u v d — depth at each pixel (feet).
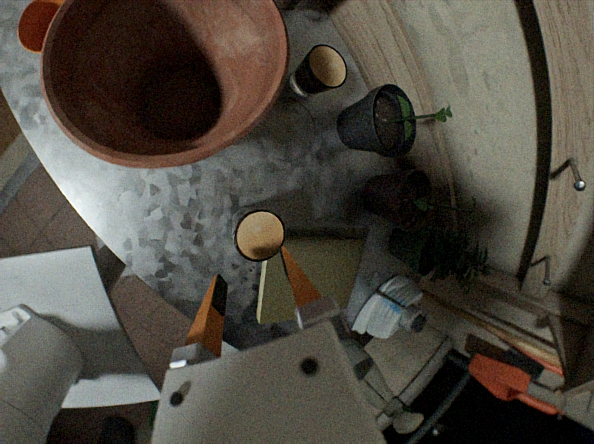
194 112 0.606
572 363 0.384
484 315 1.425
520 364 0.948
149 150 0.336
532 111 0.467
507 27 0.354
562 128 0.347
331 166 0.919
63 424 2.073
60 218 2.159
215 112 0.622
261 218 0.610
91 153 0.226
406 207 0.896
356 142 0.816
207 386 0.186
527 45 0.338
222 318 0.394
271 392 0.166
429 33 0.605
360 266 1.148
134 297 2.954
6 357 0.270
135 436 2.881
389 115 0.738
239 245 0.595
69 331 0.617
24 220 1.799
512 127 0.580
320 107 0.835
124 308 2.882
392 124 0.754
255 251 0.622
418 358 2.369
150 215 0.623
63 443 1.957
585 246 0.454
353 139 0.816
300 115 0.802
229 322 0.840
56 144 0.415
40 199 1.929
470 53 0.535
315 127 0.844
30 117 0.339
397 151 0.812
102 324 0.707
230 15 0.343
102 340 0.710
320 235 0.967
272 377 0.181
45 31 0.258
